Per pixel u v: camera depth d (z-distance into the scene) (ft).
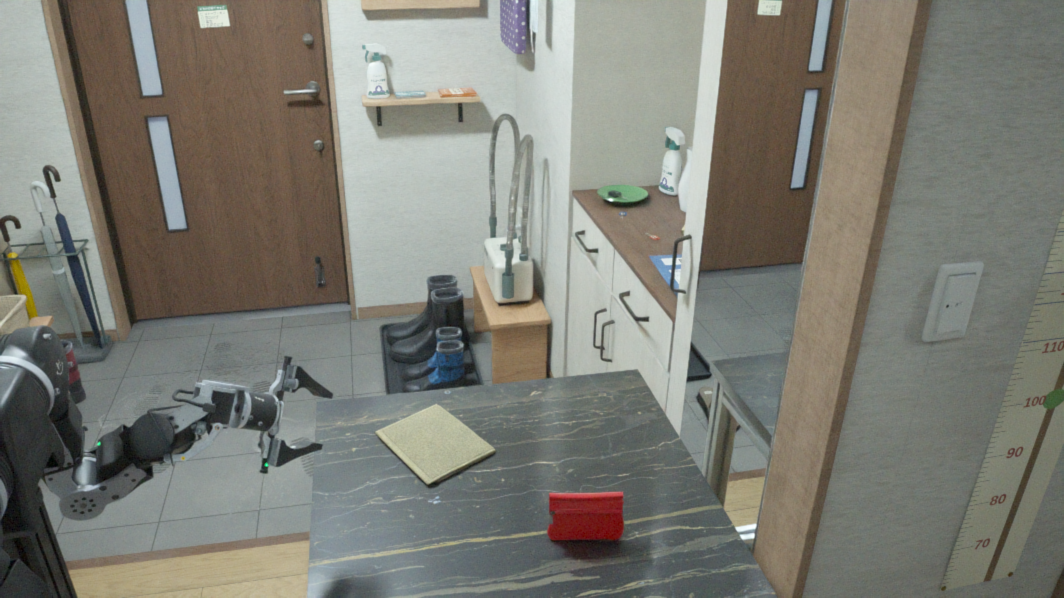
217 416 3.627
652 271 6.682
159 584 7.154
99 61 10.028
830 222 3.655
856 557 4.312
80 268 10.147
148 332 11.368
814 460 3.969
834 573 4.331
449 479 4.789
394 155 10.853
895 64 3.103
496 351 9.863
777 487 4.375
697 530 4.410
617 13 7.808
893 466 4.055
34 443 2.827
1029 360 3.932
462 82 10.616
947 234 3.477
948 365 3.827
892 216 3.372
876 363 3.718
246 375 10.368
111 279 10.756
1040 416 4.135
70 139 9.869
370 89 10.141
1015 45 3.136
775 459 4.373
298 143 11.029
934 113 3.195
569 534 4.304
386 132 10.693
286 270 11.799
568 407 5.482
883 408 3.857
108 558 7.425
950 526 4.376
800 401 4.059
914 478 4.132
